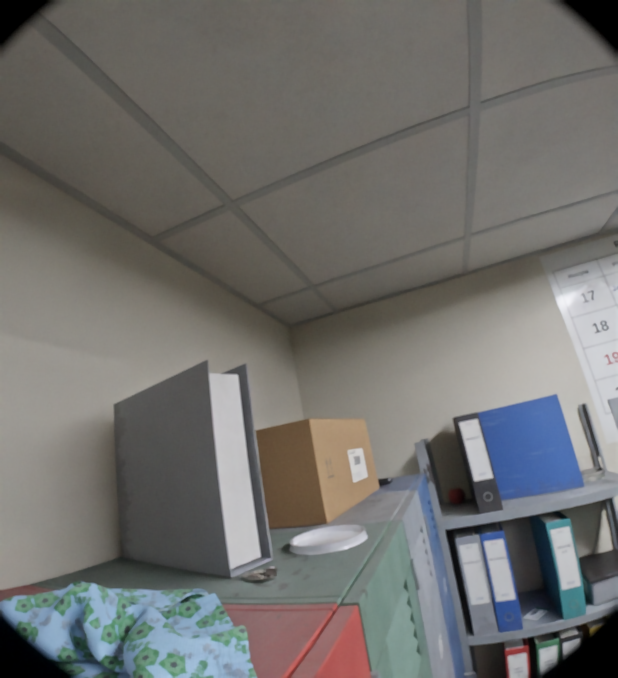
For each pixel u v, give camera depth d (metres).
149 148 0.690
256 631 0.273
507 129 0.792
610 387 1.275
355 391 1.642
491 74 0.644
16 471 0.509
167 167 0.747
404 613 0.466
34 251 0.641
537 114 0.754
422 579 0.642
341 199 0.955
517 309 1.473
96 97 0.561
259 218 0.972
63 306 0.677
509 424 1.223
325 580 0.370
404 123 0.742
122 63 0.518
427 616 0.586
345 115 0.701
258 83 0.604
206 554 0.458
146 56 0.517
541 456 1.151
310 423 0.723
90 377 0.695
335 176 0.868
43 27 0.419
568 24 0.530
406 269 1.437
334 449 0.795
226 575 0.429
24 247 0.622
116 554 0.627
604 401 1.272
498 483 1.203
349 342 1.708
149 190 0.799
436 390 1.517
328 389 1.691
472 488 1.183
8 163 0.618
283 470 0.724
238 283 1.304
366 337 1.684
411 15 0.521
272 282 1.342
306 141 0.750
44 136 0.604
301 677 0.201
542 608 1.036
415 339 1.600
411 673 0.418
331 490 0.720
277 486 0.722
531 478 1.153
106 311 0.779
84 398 0.669
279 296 1.471
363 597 0.317
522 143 0.842
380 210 1.031
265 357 1.488
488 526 1.176
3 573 0.432
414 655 0.437
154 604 0.322
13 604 0.221
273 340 1.615
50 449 0.574
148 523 0.559
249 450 0.536
